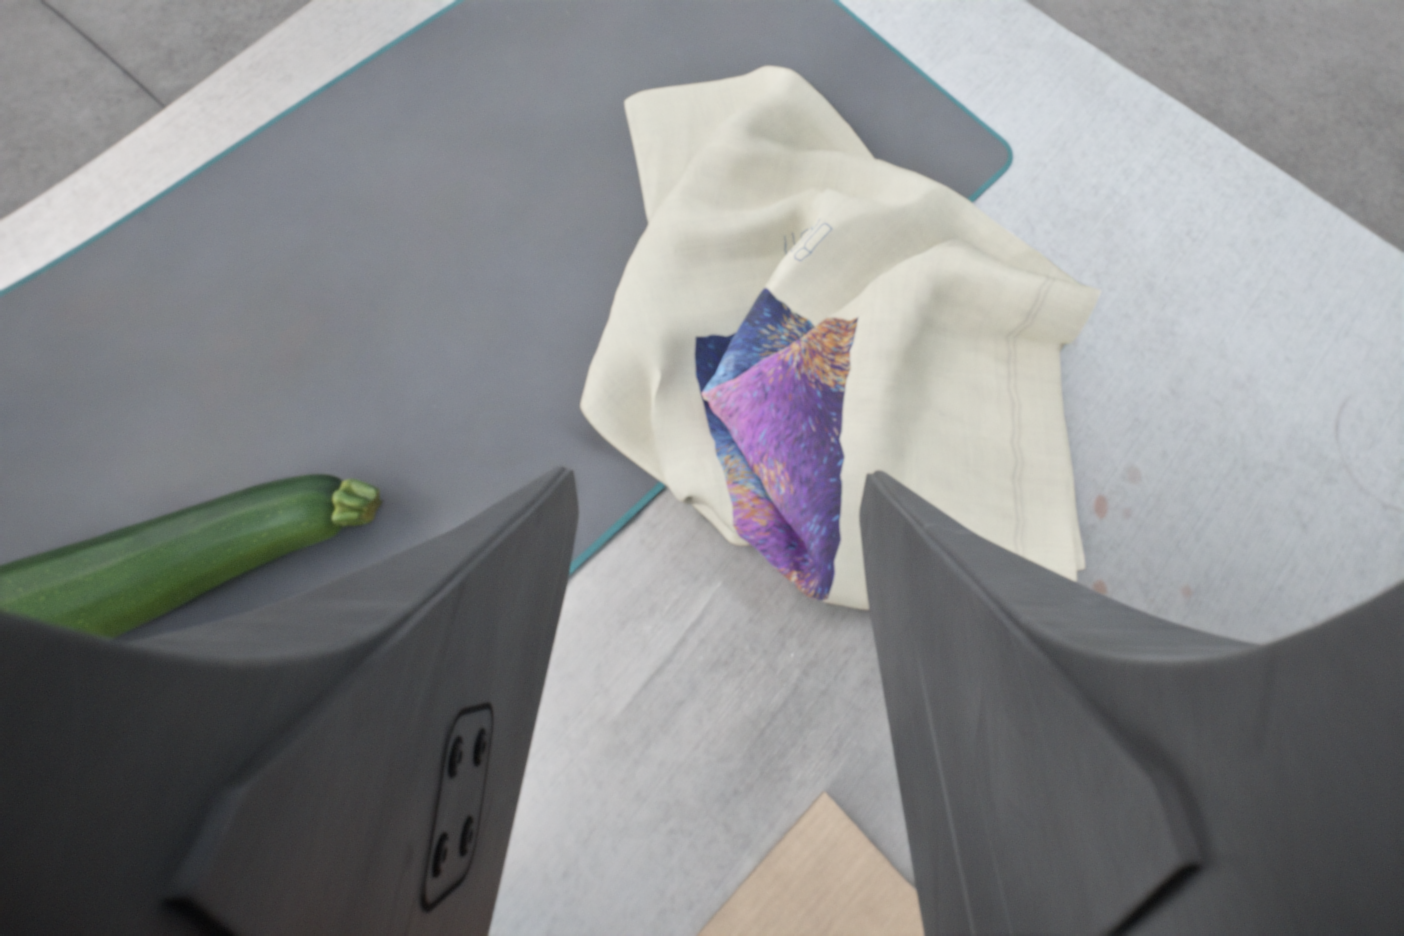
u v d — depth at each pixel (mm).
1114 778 57
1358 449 525
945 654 95
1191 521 502
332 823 60
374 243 534
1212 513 505
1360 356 548
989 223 553
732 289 525
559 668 453
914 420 498
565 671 453
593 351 516
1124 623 75
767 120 549
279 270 524
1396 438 529
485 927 101
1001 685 78
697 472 462
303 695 57
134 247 524
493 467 487
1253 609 485
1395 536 506
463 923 92
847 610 472
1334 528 505
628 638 461
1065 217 573
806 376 487
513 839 423
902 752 115
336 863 61
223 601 453
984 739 83
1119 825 57
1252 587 490
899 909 418
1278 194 590
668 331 493
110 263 519
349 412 494
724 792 436
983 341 528
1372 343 552
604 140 571
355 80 577
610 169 563
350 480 456
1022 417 510
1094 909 60
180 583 423
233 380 497
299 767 55
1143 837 54
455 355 510
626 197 556
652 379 488
